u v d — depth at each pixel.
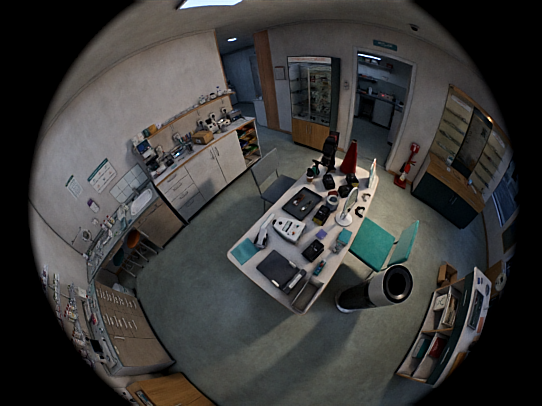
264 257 1.049
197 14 0.527
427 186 1.669
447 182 1.314
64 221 0.626
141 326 0.987
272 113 3.404
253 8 0.705
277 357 1.046
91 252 1.046
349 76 1.729
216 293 1.551
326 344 1.077
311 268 0.962
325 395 0.623
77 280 0.582
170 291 1.553
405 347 0.745
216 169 2.177
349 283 1.462
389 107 3.014
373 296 0.694
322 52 1.638
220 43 2.240
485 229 1.008
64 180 0.557
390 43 0.833
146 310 1.333
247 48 3.655
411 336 0.809
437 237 1.480
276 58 2.178
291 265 0.976
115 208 1.452
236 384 0.807
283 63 2.205
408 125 1.607
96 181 1.062
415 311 1.000
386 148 2.929
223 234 2.047
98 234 1.239
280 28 1.550
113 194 1.361
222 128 1.976
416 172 1.972
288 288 0.825
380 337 0.966
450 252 1.248
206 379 0.811
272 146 3.243
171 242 2.032
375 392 0.441
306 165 2.729
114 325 0.594
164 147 1.799
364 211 1.173
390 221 1.837
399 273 0.647
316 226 1.152
